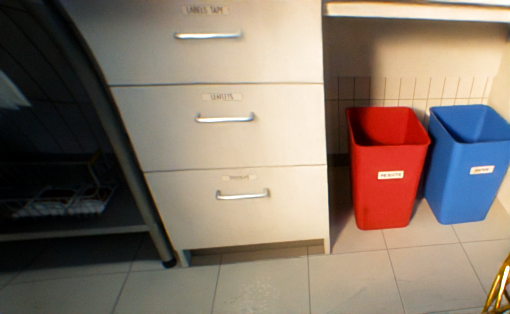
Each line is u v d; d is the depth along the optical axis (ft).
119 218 3.751
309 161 3.490
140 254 4.229
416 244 4.695
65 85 4.491
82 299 3.710
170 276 4.025
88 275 3.946
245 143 3.252
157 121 2.976
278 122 3.186
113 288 3.837
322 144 3.400
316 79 3.013
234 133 3.174
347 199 5.314
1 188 3.981
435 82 5.384
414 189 4.486
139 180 3.408
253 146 3.285
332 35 4.617
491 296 2.345
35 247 4.204
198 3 2.511
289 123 3.210
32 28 4.156
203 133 3.121
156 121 2.974
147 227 3.727
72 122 4.760
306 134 3.306
